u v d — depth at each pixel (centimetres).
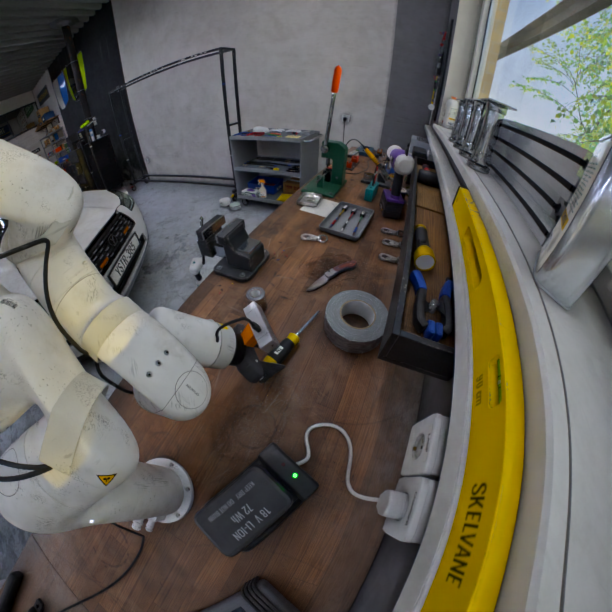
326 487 34.0
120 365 18.7
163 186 356.9
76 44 159.7
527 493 8.3
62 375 12.3
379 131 209.6
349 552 26.2
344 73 173.9
